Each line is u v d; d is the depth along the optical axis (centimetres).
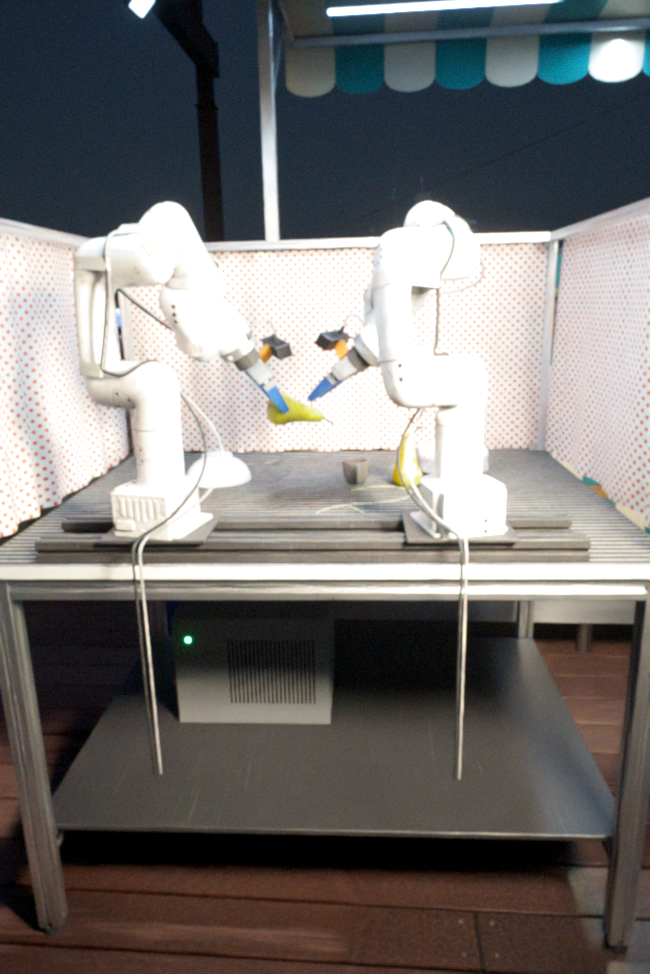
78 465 168.0
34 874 137.2
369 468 181.4
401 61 280.1
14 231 130.9
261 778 150.8
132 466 190.3
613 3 253.9
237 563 117.6
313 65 283.2
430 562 115.6
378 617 231.3
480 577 114.5
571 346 175.2
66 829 144.0
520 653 200.7
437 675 190.2
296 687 167.3
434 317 193.7
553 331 202.6
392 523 125.6
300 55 282.4
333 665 190.0
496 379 196.9
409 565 114.8
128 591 120.0
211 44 468.8
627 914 131.7
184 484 120.7
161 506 114.5
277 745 161.9
